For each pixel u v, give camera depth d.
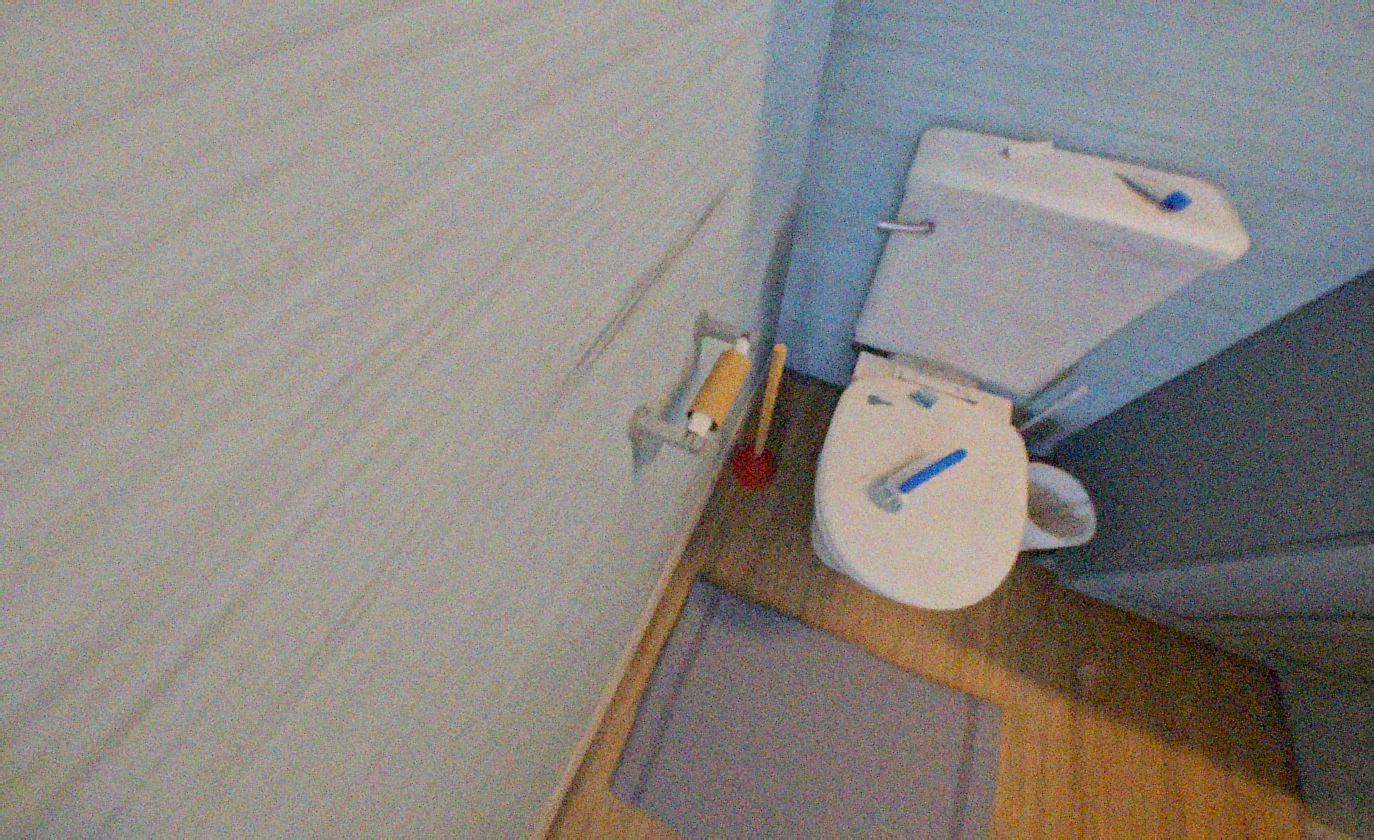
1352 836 0.618
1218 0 0.379
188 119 0.086
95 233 0.080
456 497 0.217
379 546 0.180
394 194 0.133
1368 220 0.454
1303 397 0.514
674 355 0.457
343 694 0.188
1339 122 0.405
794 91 0.496
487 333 0.196
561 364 0.264
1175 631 0.856
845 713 0.799
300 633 0.157
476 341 0.191
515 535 0.286
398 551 0.191
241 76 0.091
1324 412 0.485
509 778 0.452
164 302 0.093
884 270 0.647
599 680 0.702
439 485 0.202
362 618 0.184
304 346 0.125
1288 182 0.461
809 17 0.443
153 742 0.121
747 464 1.022
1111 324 0.544
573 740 0.685
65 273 0.078
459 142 0.146
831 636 0.873
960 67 0.516
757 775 0.750
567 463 0.320
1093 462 0.868
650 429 0.407
